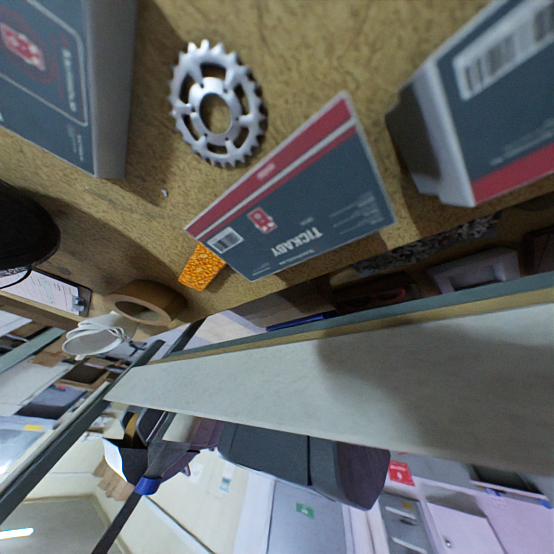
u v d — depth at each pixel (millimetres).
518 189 127
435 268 718
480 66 60
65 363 2461
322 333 231
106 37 89
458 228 512
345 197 97
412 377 118
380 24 85
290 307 687
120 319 368
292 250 130
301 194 99
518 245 619
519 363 96
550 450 72
